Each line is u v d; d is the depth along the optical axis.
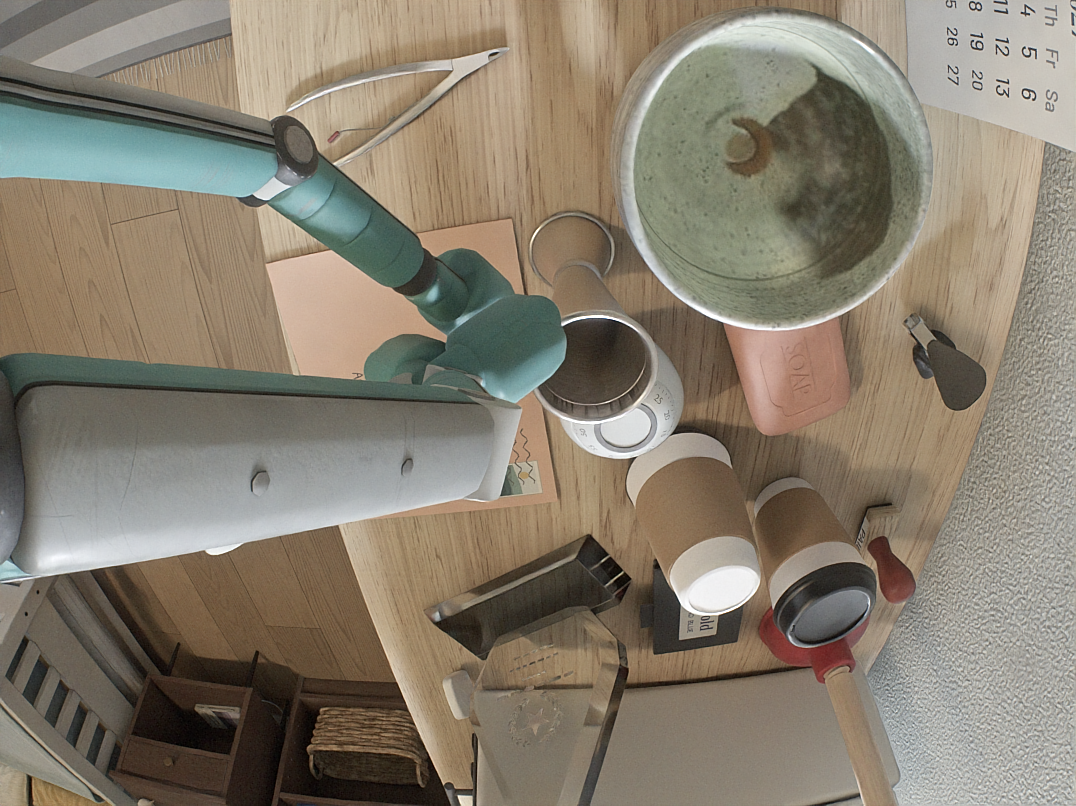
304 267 0.324
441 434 0.077
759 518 0.405
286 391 0.056
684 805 0.433
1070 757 0.267
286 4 0.250
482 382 0.153
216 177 0.094
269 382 0.056
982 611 0.410
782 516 0.383
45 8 0.779
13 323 1.155
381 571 0.452
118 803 1.313
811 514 0.373
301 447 0.054
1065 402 0.321
